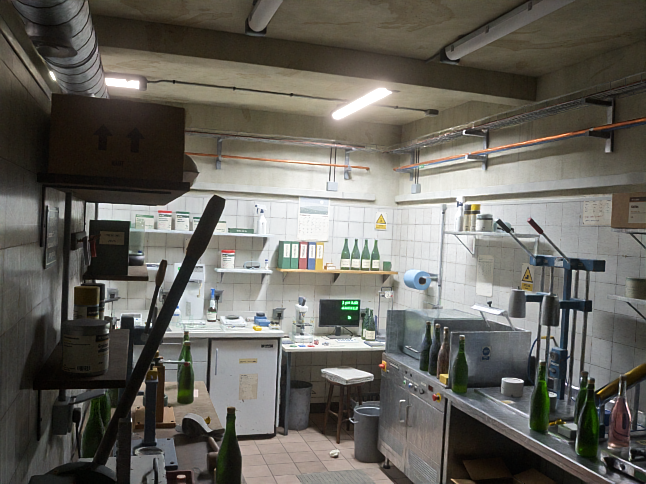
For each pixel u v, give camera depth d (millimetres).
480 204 4224
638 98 3031
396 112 5209
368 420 4470
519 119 3853
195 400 3180
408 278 5080
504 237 4121
